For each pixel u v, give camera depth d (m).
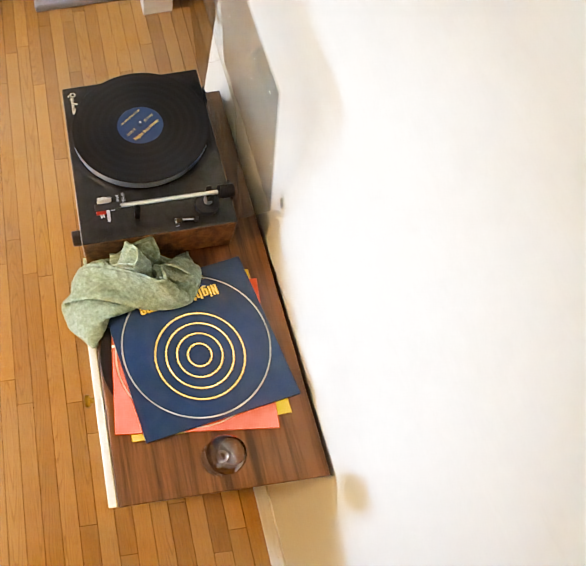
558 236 0.388
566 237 0.381
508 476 0.477
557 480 0.422
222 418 0.915
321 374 0.889
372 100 0.608
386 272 0.633
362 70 0.619
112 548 1.477
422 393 0.595
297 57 0.794
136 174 0.991
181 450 0.917
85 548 1.481
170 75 1.116
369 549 0.802
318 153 0.772
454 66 0.468
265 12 0.896
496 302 0.460
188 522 1.492
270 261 1.071
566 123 0.368
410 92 0.536
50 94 2.145
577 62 0.353
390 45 0.558
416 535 0.656
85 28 2.280
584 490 0.398
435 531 0.611
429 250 0.543
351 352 0.761
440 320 0.543
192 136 1.018
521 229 0.421
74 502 1.530
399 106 0.558
